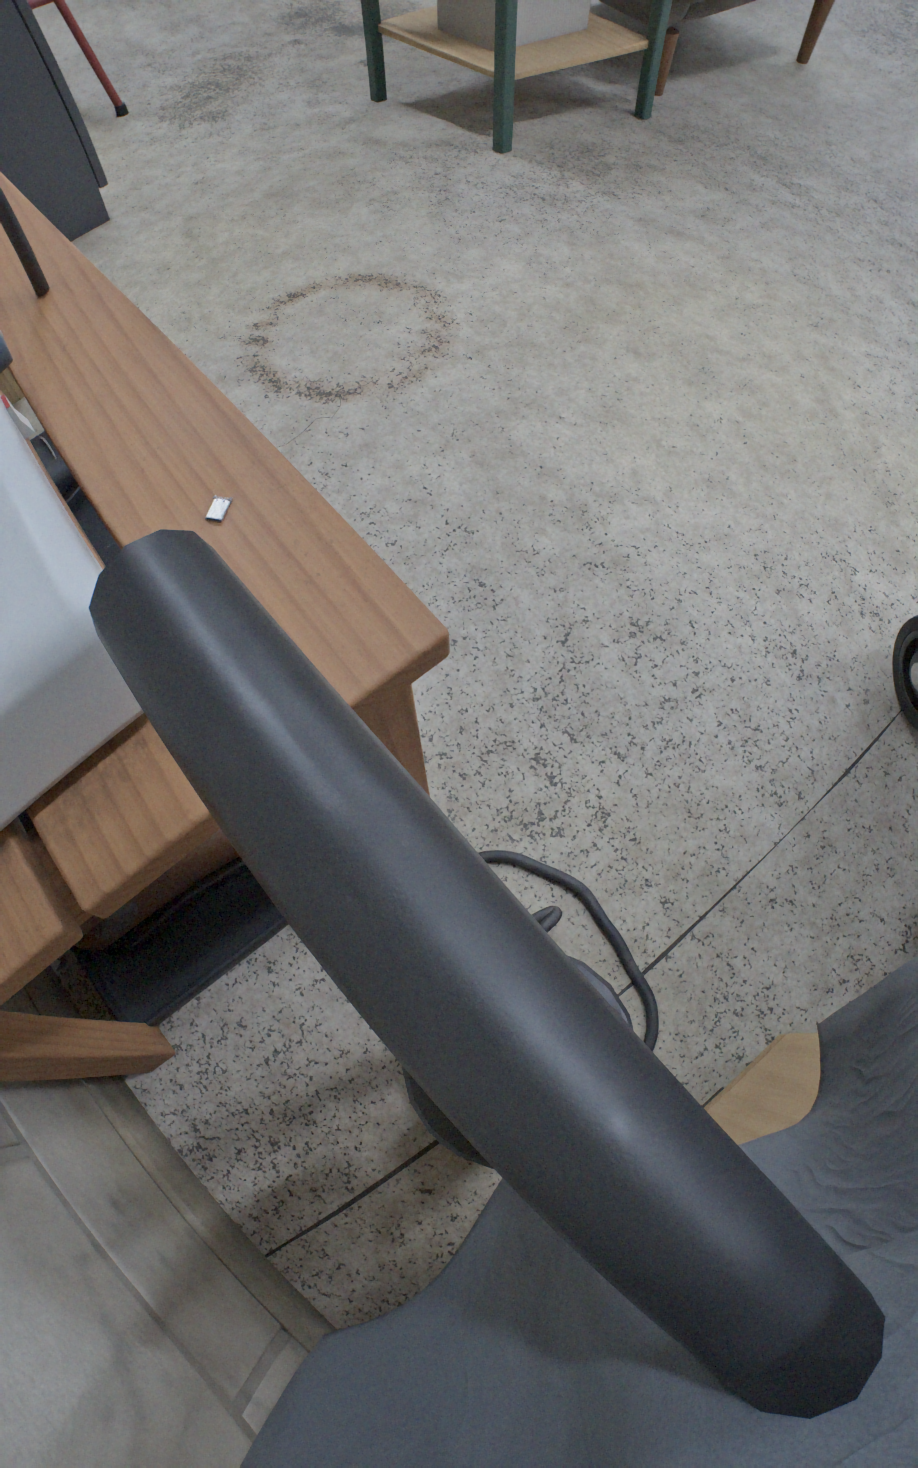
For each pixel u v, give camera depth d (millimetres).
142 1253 434
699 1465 79
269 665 115
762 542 837
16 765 240
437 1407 184
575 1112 89
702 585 816
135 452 337
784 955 687
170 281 1006
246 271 1005
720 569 824
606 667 783
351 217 1052
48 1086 512
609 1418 110
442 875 101
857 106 1319
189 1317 410
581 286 985
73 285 391
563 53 1027
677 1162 88
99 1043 512
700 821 731
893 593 820
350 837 101
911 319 1010
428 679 778
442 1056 94
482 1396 176
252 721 109
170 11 1469
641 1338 114
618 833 727
